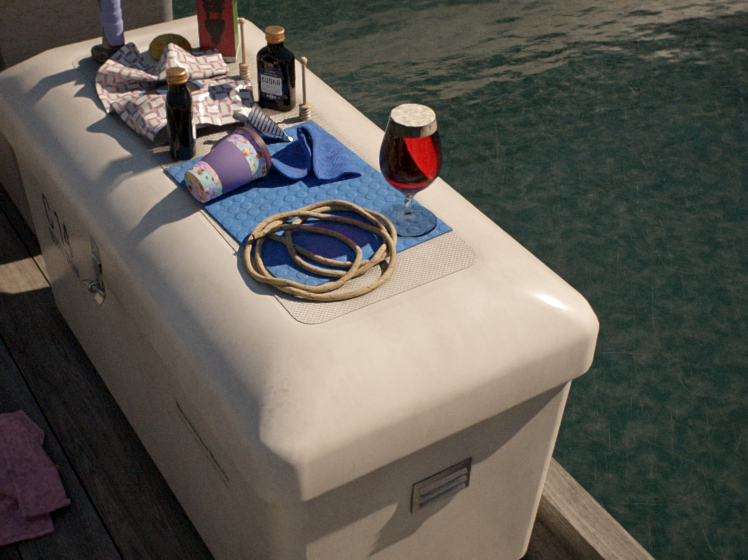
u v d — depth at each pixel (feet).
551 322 4.958
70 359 7.485
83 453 6.817
